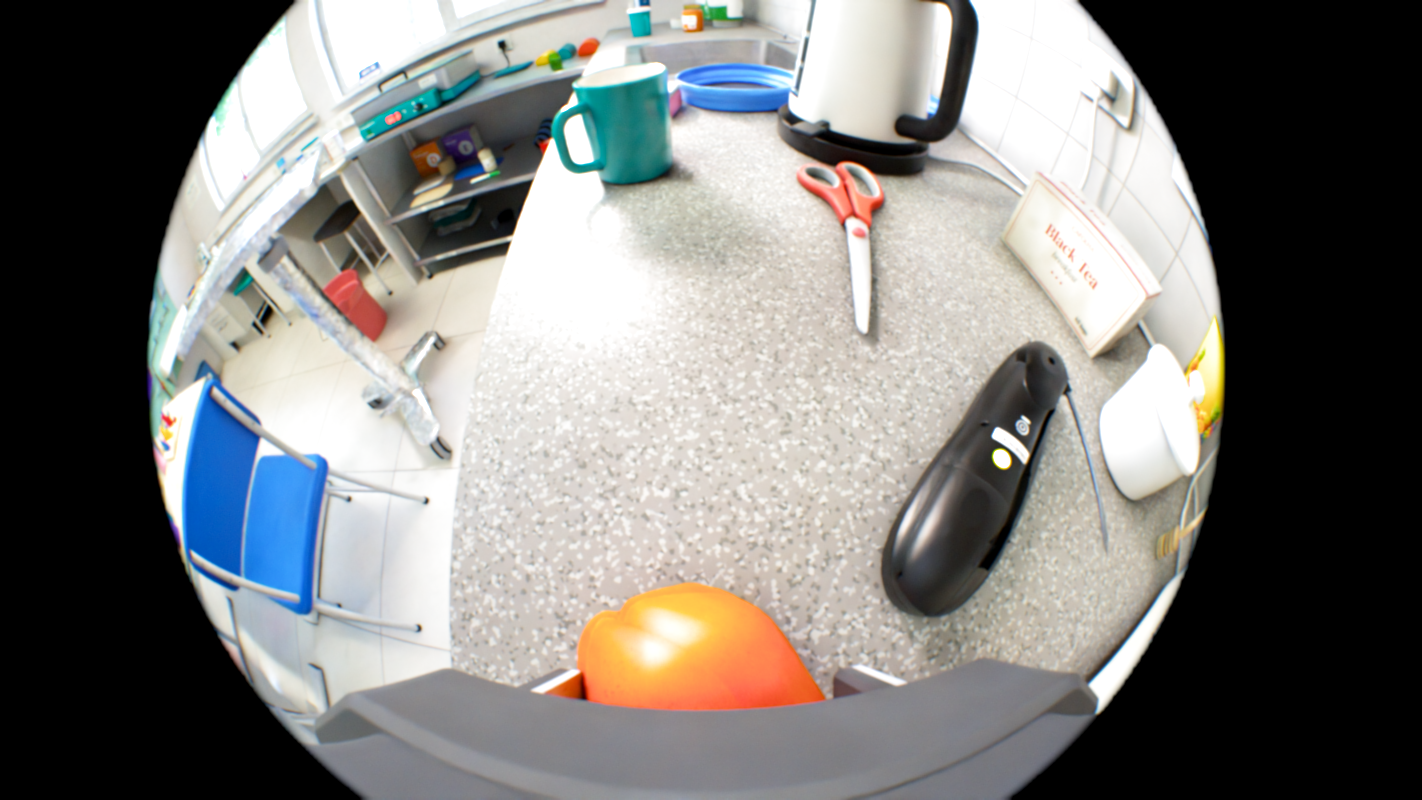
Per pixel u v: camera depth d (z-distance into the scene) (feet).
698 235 0.857
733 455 0.560
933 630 0.380
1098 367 0.574
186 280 3.163
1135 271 0.417
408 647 2.437
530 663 0.398
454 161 4.883
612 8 3.710
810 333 0.677
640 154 0.935
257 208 1.810
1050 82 0.676
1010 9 0.618
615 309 0.741
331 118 3.650
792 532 0.488
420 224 5.377
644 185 1.012
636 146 0.910
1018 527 0.435
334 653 2.200
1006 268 0.763
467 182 4.404
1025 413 0.453
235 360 5.165
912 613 0.382
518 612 0.440
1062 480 0.459
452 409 3.952
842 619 0.413
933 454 0.528
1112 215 0.654
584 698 0.268
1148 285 0.394
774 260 0.793
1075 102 0.605
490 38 3.682
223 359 5.148
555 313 0.748
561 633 0.425
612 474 0.554
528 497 0.538
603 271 0.808
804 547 0.475
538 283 0.806
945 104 0.675
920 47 0.684
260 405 4.240
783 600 0.437
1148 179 0.406
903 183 0.987
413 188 4.702
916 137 0.837
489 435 0.602
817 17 0.755
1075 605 0.326
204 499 0.761
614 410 0.615
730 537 0.492
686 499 0.527
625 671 0.232
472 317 4.765
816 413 0.587
